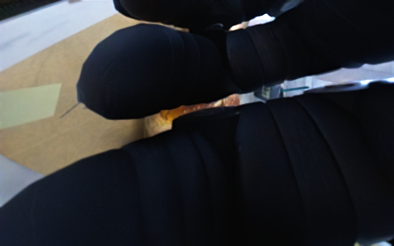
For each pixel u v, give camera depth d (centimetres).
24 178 6.7
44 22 7.9
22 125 6.8
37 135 7.2
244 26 28.5
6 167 6.3
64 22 8.6
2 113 6.3
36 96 7.3
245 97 26.5
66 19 8.7
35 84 7.4
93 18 9.8
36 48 7.6
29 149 6.9
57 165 7.6
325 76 19.0
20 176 6.6
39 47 7.7
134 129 11.1
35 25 7.6
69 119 8.3
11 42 6.9
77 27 9.1
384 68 14.2
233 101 12.7
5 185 6.1
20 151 6.6
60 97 8.1
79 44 9.0
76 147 8.4
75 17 9.1
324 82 49.6
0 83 6.4
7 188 6.2
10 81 6.7
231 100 12.6
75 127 8.5
